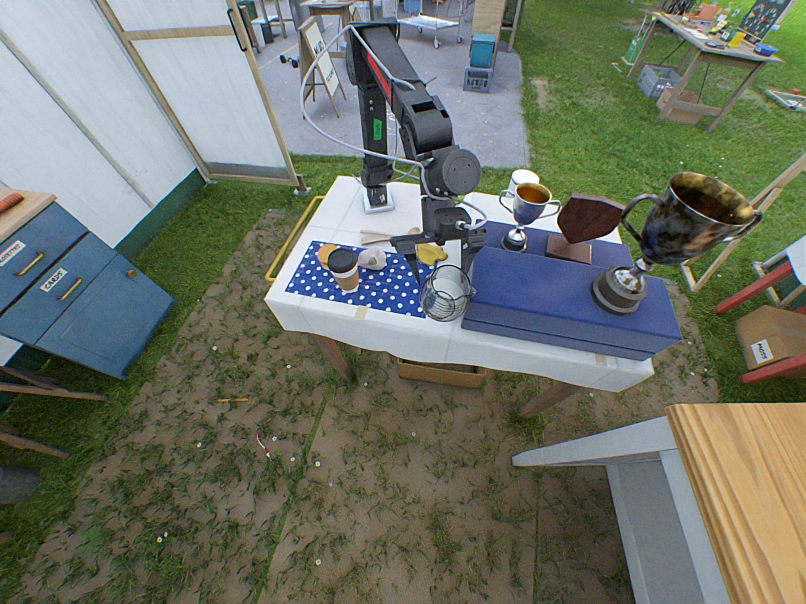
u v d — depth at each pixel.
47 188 1.233
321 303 0.675
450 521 1.012
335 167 2.262
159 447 1.140
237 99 1.563
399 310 0.663
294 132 2.619
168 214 1.905
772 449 0.342
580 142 2.506
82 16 1.199
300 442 1.166
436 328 0.638
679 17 2.853
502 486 1.073
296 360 1.368
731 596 0.277
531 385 1.295
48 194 0.896
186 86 1.543
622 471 0.866
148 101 1.605
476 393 1.279
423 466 1.119
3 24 0.969
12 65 1.022
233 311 1.522
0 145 1.044
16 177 1.115
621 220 0.393
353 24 0.430
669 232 0.360
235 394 1.274
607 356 0.595
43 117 1.160
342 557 0.950
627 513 0.820
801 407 0.370
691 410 0.375
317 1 2.939
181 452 1.132
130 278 1.236
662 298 0.534
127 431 1.170
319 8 2.965
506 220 0.828
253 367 1.347
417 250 0.757
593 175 2.212
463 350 0.661
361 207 0.862
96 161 1.412
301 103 0.388
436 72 3.481
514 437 1.173
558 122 2.721
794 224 1.927
